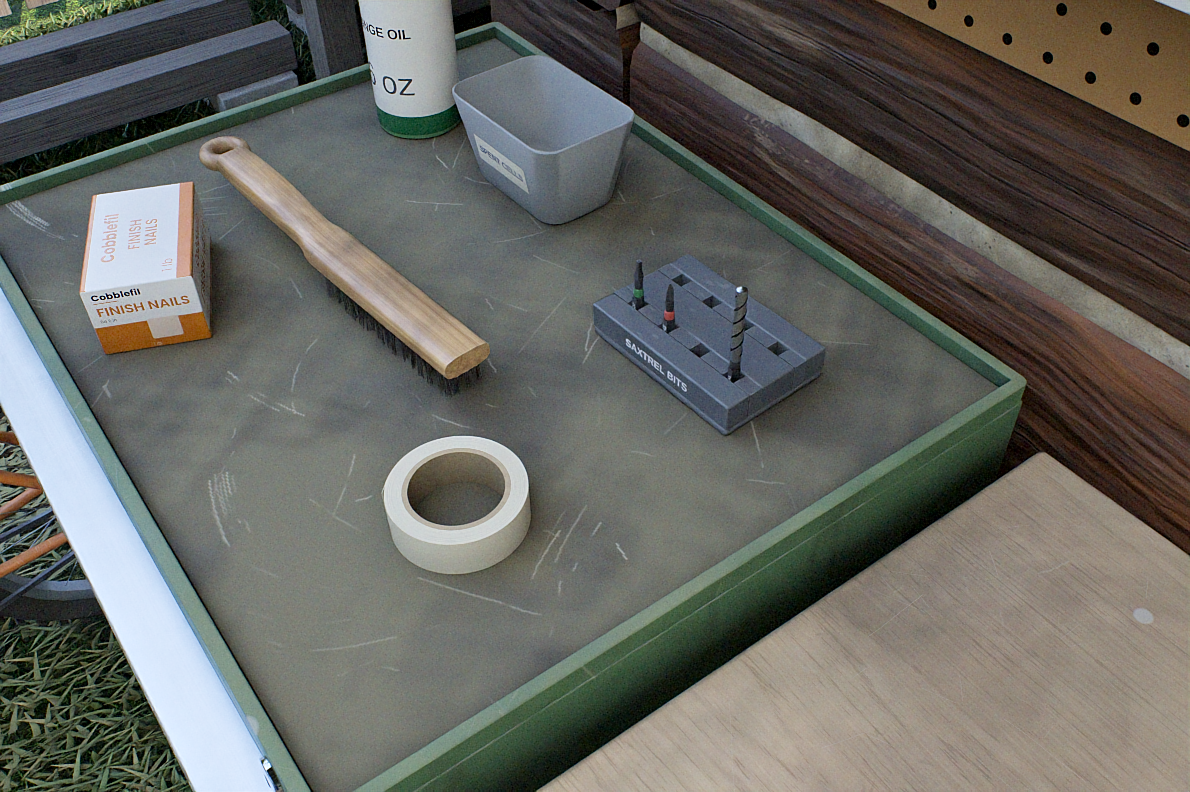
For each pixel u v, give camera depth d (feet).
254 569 1.918
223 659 1.753
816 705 1.824
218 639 1.780
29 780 4.923
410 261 2.524
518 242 2.569
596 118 2.639
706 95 2.832
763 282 2.452
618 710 1.907
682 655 1.935
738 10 2.589
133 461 2.101
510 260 2.521
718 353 2.174
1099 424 2.231
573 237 2.579
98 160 2.791
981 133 2.164
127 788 4.891
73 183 2.768
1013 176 2.145
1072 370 2.240
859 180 2.536
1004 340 2.357
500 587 1.883
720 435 2.126
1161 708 1.811
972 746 1.769
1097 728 1.788
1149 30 1.707
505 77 2.702
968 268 2.360
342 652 1.798
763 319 2.243
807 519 1.936
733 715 1.814
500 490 2.015
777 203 2.764
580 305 2.405
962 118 2.189
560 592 1.874
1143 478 2.192
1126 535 2.063
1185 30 1.661
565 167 2.461
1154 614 1.939
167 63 8.340
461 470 2.030
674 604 1.814
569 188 2.522
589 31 3.098
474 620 1.837
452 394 2.198
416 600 1.867
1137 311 2.071
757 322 2.236
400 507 1.907
